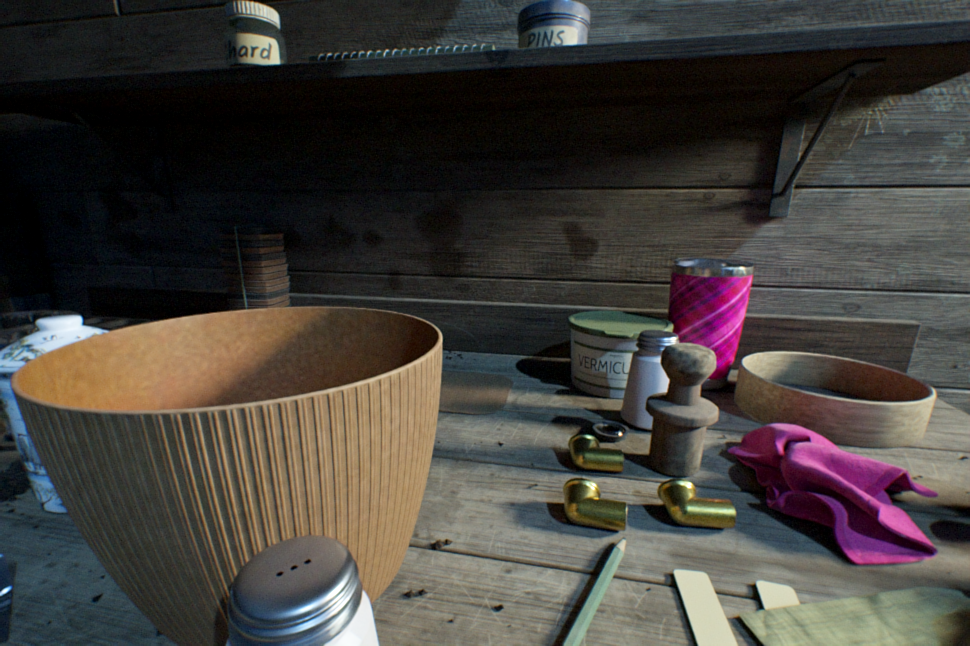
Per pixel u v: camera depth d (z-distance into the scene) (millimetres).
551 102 600
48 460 175
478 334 721
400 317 316
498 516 332
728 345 556
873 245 609
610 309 670
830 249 620
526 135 657
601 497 356
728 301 535
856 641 233
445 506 343
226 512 174
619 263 680
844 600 258
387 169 711
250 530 179
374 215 737
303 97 583
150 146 777
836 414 436
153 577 186
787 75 480
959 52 411
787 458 349
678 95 561
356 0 655
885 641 233
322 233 764
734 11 570
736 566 284
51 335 314
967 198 574
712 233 644
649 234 661
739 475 388
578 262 692
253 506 176
